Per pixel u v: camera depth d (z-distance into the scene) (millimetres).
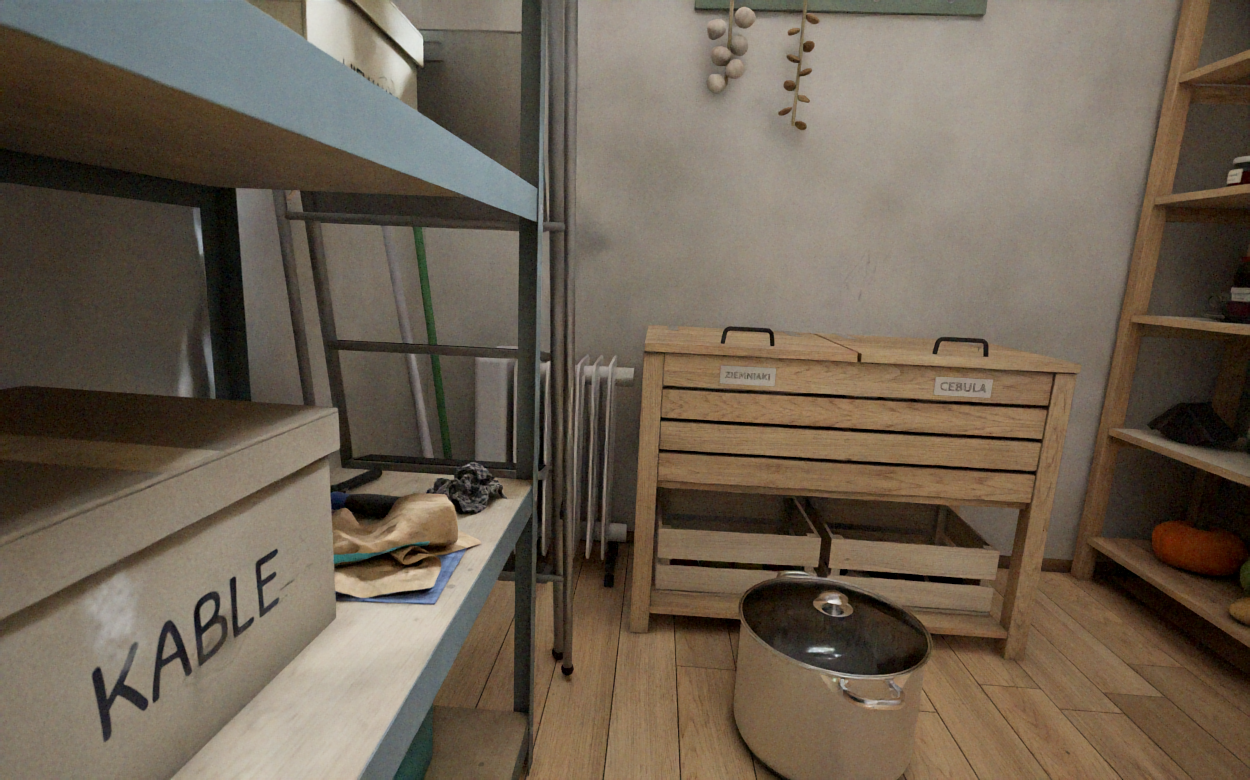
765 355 1372
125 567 370
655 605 1522
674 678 1366
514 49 906
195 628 427
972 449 1400
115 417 506
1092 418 1874
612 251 1864
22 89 387
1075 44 1687
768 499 1826
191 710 428
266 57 283
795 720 1056
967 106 1732
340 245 1389
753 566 1600
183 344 943
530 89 905
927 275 1823
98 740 359
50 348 736
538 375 974
